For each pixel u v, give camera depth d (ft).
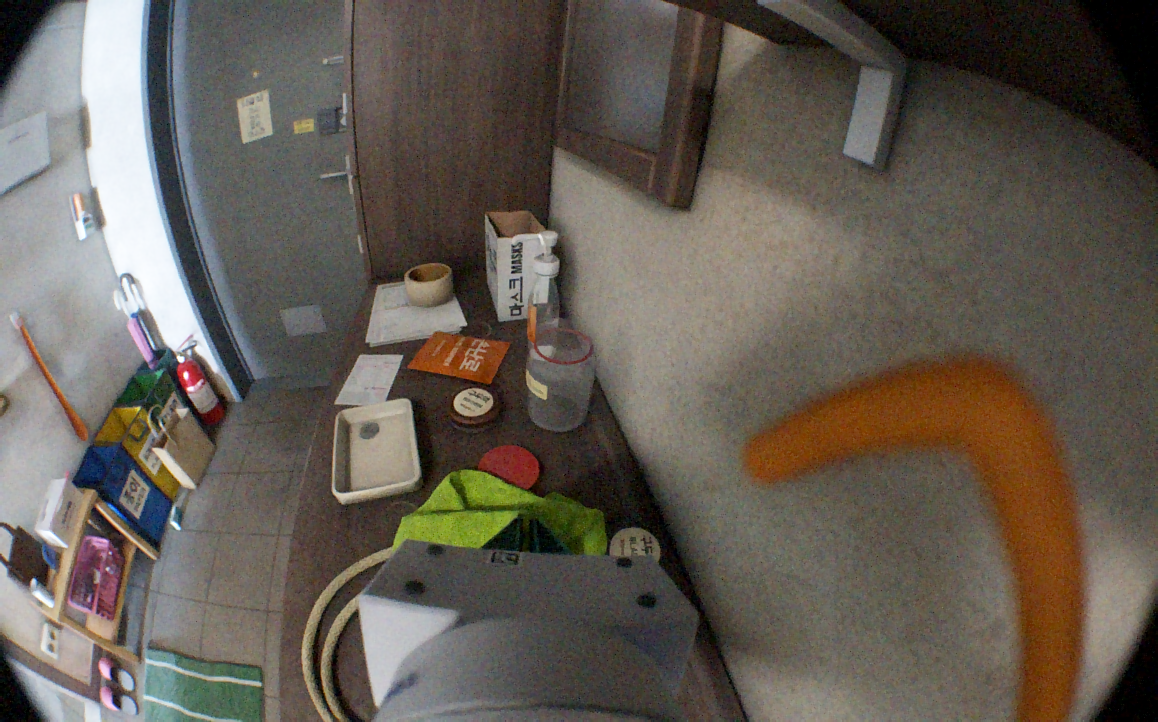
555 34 1.657
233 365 4.586
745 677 0.717
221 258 3.798
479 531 0.995
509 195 2.288
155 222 2.659
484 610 0.293
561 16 1.583
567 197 1.970
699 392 0.954
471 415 1.400
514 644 0.201
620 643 0.230
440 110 1.815
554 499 1.198
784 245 0.606
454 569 0.365
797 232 0.568
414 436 1.286
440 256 2.432
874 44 0.237
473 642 0.205
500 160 2.120
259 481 3.800
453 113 1.849
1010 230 0.203
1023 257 0.194
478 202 2.264
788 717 0.530
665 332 1.105
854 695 0.384
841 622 0.469
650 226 1.111
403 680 0.179
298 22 2.330
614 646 0.222
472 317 2.071
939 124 0.253
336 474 1.119
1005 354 0.237
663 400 1.157
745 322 0.750
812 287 0.558
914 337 0.375
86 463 1.895
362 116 1.688
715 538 0.902
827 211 0.493
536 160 2.177
